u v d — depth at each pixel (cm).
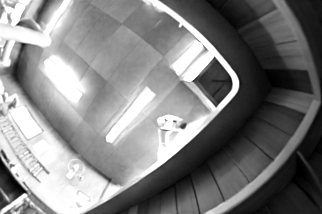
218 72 163.9
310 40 5.2
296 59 15.0
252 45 29.3
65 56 182.2
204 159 45.7
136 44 169.5
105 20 160.4
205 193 33.1
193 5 30.4
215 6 28.2
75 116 213.1
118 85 189.5
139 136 210.2
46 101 212.3
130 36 166.4
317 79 6.6
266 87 34.7
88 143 226.9
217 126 41.4
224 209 15.3
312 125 8.6
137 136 210.6
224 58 34.6
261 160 23.8
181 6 31.0
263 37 22.0
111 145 221.6
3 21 36.2
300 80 17.3
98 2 150.1
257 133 31.0
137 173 235.3
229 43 32.8
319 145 8.4
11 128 131.8
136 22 158.9
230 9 24.4
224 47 33.5
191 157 45.9
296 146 10.2
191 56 162.9
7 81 167.6
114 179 248.4
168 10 33.3
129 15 156.1
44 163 156.5
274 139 23.3
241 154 32.1
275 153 20.6
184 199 38.0
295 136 11.2
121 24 161.6
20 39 31.1
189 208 32.7
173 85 181.7
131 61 177.4
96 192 196.3
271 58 24.9
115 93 193.5
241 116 39.3
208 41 33.7
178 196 41.6
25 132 157.6
